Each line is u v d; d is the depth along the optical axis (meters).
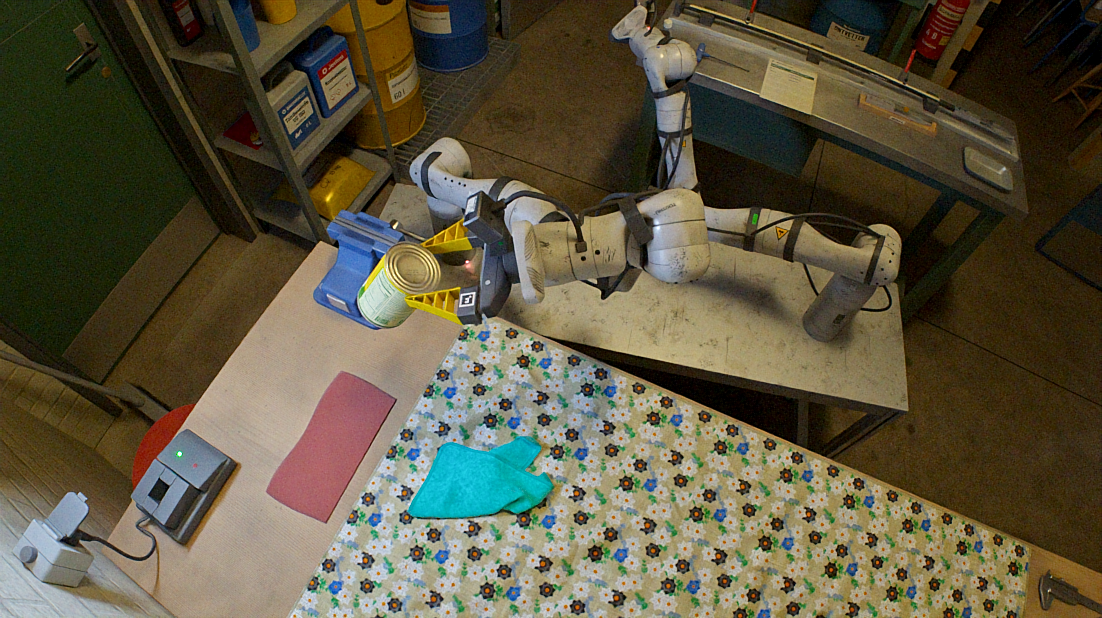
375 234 1.023
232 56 1.389
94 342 1.866
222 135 1.903
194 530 0.867
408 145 2.567
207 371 2.010
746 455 0.940
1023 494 1.721
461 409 0.987
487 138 2.589
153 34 1.456
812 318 1.224
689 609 0.819
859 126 1.393
